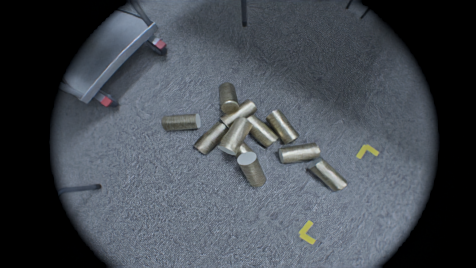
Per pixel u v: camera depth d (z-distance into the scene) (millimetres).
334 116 720
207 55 786
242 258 644
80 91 589
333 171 621
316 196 672
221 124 660
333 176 614
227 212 675
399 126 703
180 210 682
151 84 774
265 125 669
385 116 712
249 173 588
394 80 738
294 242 647
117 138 739
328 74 751
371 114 716
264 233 657
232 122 667
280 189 682
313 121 720
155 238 666
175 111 748
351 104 726
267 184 687
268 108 735
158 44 678
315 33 789
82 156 733
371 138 700
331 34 786
